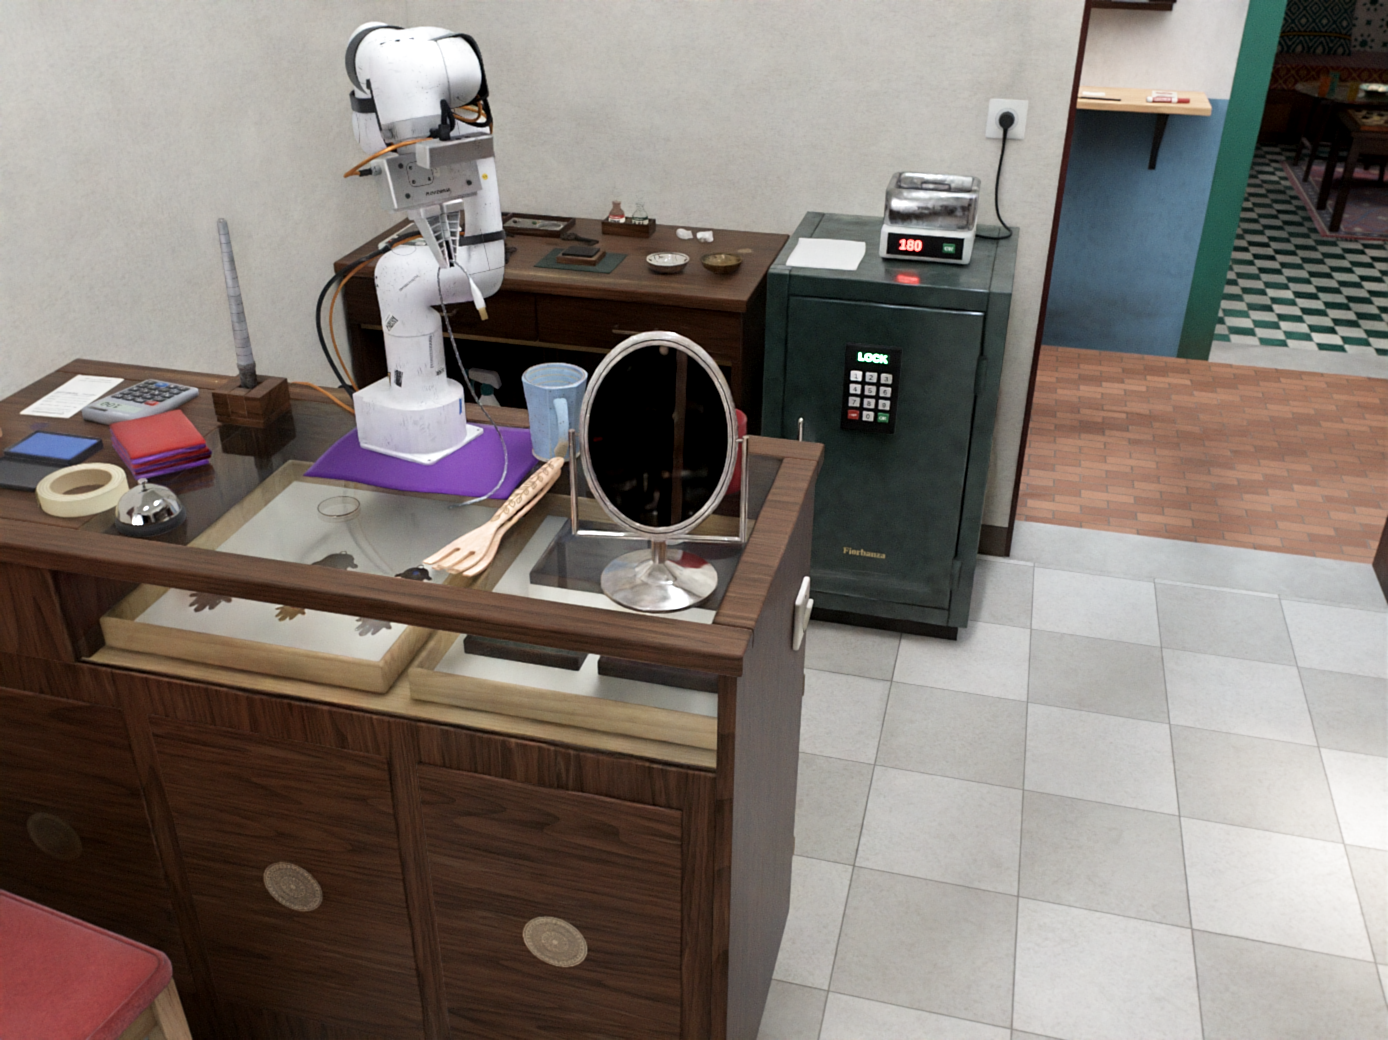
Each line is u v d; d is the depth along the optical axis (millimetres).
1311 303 5135
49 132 2017
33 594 1649
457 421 1822
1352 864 2408
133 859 1851
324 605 1515
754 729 1603
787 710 1901
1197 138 4258
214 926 1879
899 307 2637
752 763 1624
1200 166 4297
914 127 2927
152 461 1750
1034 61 2798
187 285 2406
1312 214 6235
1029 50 2790
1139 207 4408
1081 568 3337
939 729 2754
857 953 2215
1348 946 2235
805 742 2714
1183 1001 2130
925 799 2560
